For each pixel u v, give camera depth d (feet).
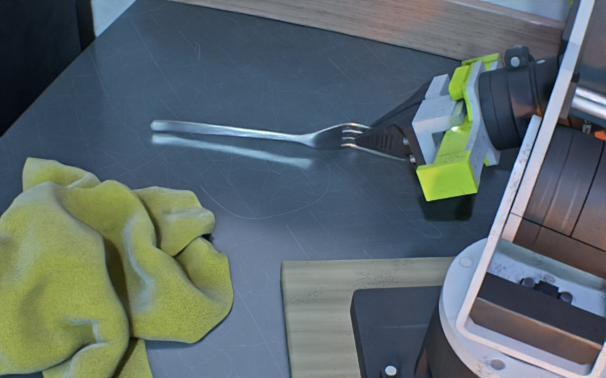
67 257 1.252
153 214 1.500
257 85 1.942
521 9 2.031
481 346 0.974
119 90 1.879
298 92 1.932
